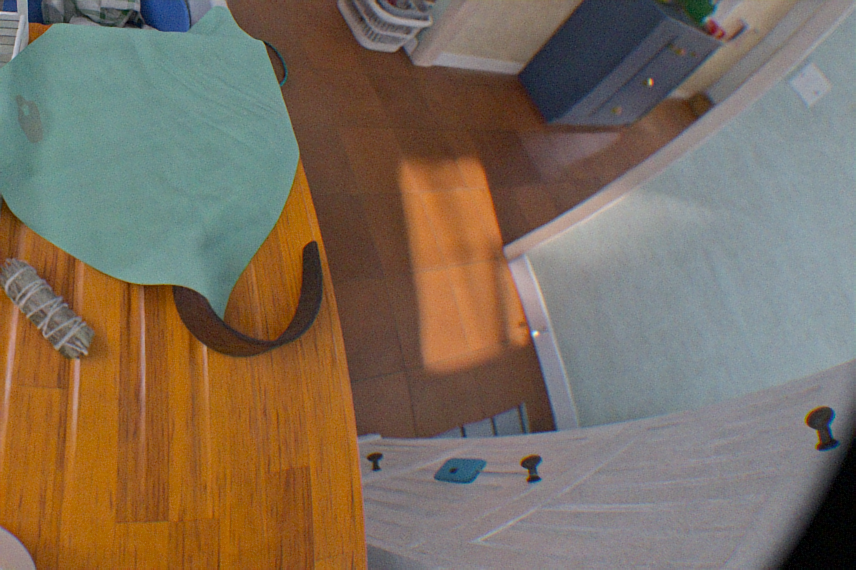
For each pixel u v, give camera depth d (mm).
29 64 478
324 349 290
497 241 1190
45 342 302
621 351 559
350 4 1999
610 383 554
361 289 1133
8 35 480
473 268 1132
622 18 1126
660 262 520
